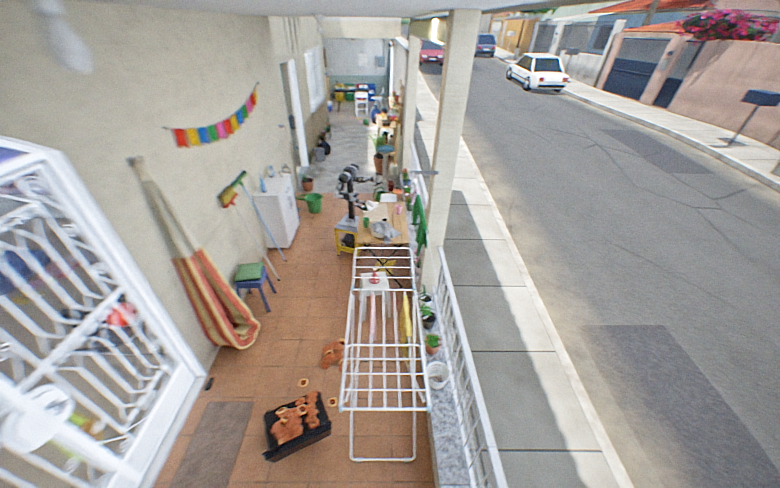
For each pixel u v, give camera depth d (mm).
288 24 5118
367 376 2761
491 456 1354
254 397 2586
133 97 1906
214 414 2463
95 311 1783
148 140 2031
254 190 3803
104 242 1785
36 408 1448
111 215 1753
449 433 1949
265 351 2952
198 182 2604
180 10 2353
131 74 1891
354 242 4010
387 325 3232
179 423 2404
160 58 2139
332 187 5881
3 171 1311
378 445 2305
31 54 1354
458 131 2037
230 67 3141
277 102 4616
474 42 1729
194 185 2547
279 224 3996
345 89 10439
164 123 2181
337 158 7127
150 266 2057
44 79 1407
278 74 4642
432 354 2411
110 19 1748
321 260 4092
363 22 7899
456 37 1714
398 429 2399
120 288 1947
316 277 3821
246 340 2888
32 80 1359
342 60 11859
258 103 3887
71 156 1528
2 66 1246
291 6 1627
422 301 2733
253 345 3004
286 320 3265
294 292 3604
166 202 2096
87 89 1611
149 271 2048
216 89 2875
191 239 2307
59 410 1553
